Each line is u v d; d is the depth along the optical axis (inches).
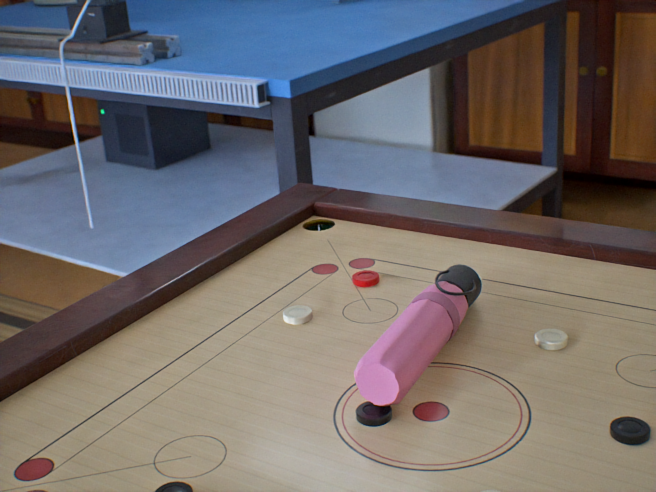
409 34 79.18
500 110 123.51
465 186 104.88
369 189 106.26
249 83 65.67
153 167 119.29
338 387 33.31
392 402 30.71
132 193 111.04
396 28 82.60
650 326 35.92
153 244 94.77
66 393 34.26
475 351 35.05
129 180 116.05
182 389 33.94
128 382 34.70
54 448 30.93
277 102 66.86
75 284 110.09
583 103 116.74
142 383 34.56
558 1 101.26
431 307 34.27
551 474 27.76
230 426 31.42
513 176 106.99
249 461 29.46
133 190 112.11
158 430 31.50
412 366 31.13
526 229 44.11
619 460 28.17
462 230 45.38
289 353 35.93
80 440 31.27
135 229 99.30
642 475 27.41
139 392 33.96
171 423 31.86
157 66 73.46
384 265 43.24
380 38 78.33
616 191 127.02
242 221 47.86
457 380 33.18
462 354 34.91
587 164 119.30
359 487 27.83
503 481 27.61
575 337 35.52
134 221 101.69
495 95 123.14
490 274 41.47
